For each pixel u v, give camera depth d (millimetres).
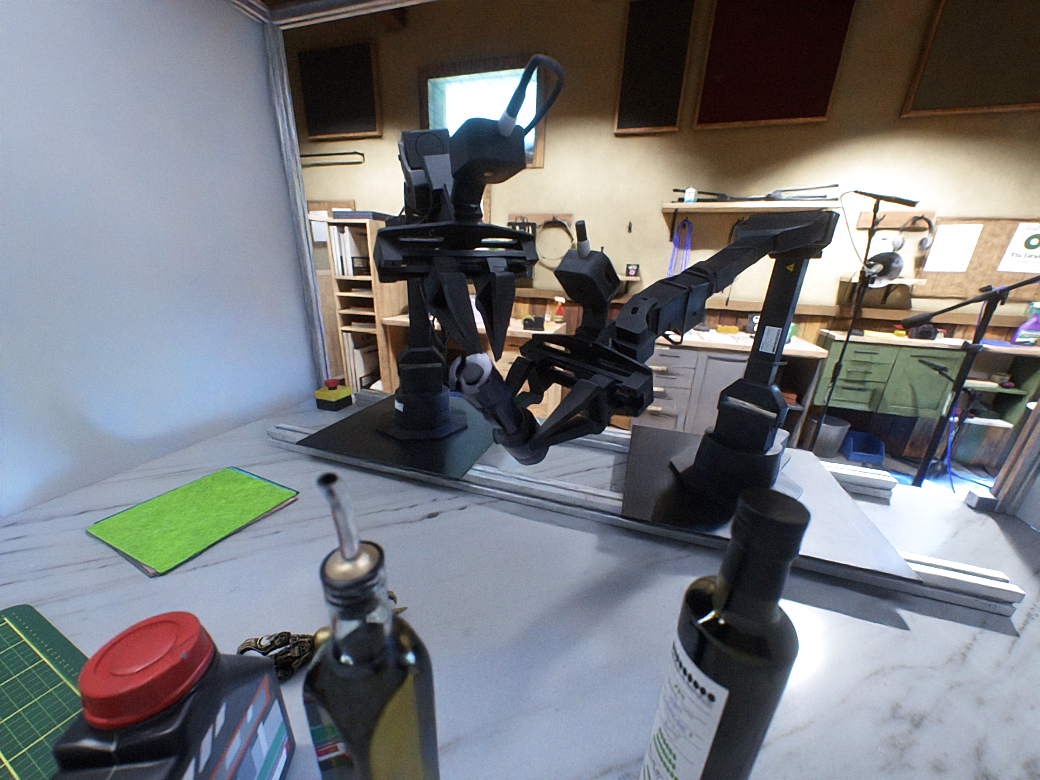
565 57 2794
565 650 431
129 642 218
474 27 2912
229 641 428
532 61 222
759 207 2530
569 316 3382
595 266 315
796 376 2714
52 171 605
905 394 2593
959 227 2426
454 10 2917
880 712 380
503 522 638
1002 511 708
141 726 199
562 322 3313
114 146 668
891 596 518
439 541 590
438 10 2950
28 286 598
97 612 456
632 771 329
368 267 3353
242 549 560
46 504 643
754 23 2390
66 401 655
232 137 846
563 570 543
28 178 583
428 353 823
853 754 346
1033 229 2328
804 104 2436
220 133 822
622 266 3121
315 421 999
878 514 694
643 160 2846
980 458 2781
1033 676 420
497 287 333
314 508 657
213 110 804
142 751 196
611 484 759
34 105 579
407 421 833
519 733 353
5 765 317
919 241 2470
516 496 686
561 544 593
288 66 3458
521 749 342
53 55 589
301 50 3317
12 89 557
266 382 1006
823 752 347
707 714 215
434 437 809
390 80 3223
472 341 324
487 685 392
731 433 679
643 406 337
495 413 279
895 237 2509
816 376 2440
